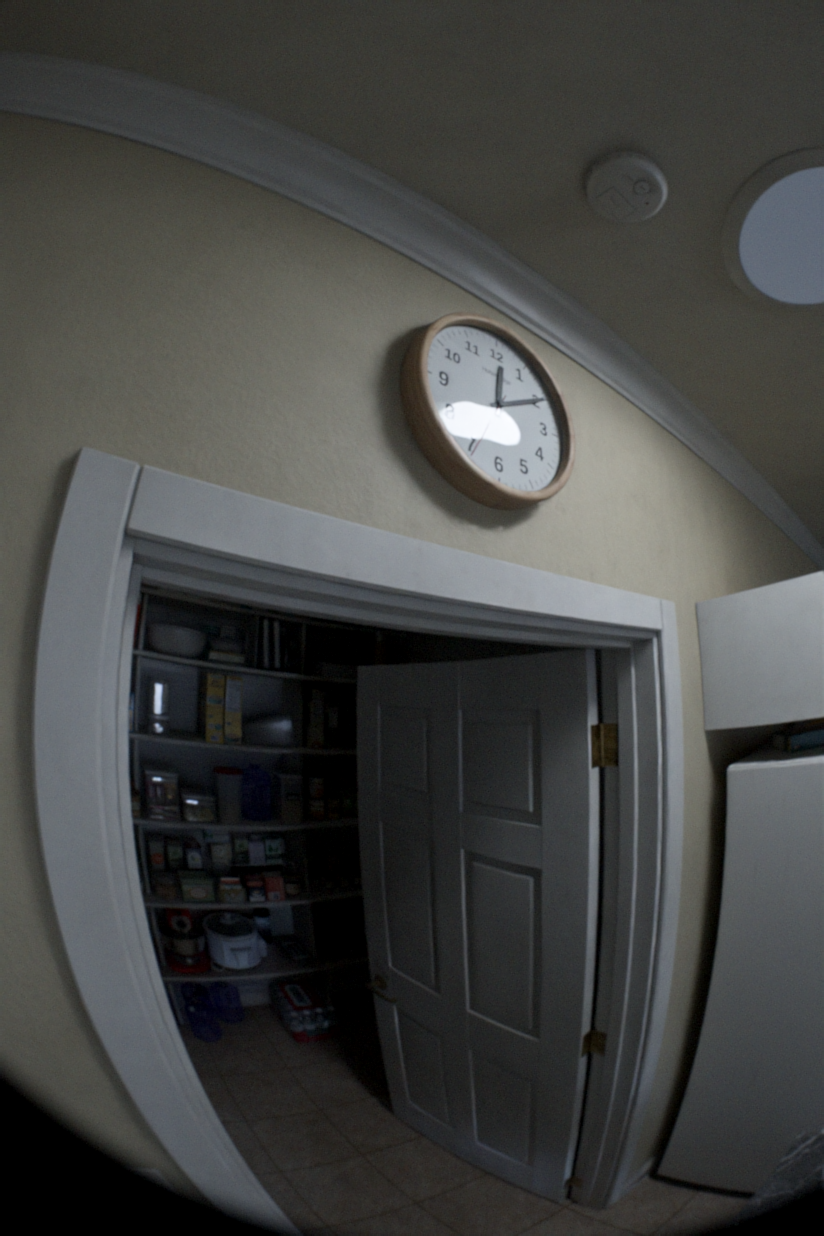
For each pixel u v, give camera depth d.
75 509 0.278
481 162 0.568
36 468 0.265
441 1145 0.512
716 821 0.862
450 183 0.604
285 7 0.273
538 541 0.682
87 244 0.310
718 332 0.911
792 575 1.861
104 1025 0.109
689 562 1.033
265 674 1.816
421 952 0.913
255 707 2.062
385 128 0.497
